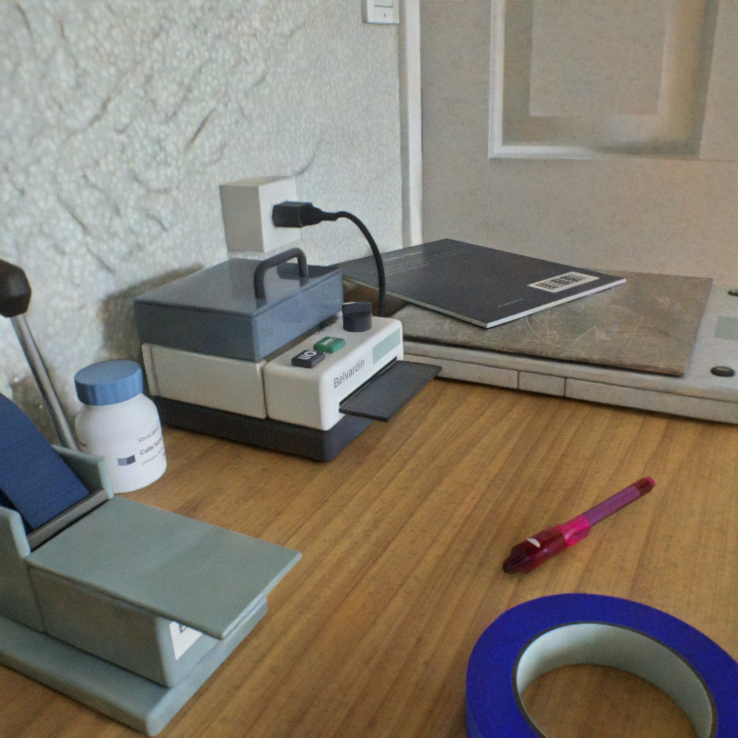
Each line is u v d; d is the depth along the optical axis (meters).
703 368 0.579
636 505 0.468
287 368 0.513
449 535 0.447
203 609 0.306
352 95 0.882
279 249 0.792
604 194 0.973
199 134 0.655
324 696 0.338
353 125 0.895
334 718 0.326
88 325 0.574
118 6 0.556
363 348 0.546
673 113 0.908
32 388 0.537
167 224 0.636
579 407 0.600
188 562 0.336
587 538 0.439
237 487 0.510
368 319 0.572
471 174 1.049
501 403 0.614
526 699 0.331
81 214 0.553
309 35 0.785
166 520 0.368
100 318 0.584
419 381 0.556
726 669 0.311
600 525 0.450
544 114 0.976
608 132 0.951
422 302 0.729
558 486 0.492
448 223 1.093
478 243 1.082
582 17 0.912
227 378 0.539
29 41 0.495
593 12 0.905
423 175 1.084
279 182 0.696
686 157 0.913
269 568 0.329
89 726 0.329
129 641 0.327
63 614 0.346
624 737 0.311
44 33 0.504
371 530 0.456
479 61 0.986
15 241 0.507
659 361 0.576
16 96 0.492
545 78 0.959
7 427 0.373
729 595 0.388
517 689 0.306
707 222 0.927
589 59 0.926
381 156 0.972
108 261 0.583
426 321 0.689
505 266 0.836
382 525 0.460
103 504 0.384
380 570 0.420
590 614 0.345
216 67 0.662
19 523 0.341
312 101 0.808
